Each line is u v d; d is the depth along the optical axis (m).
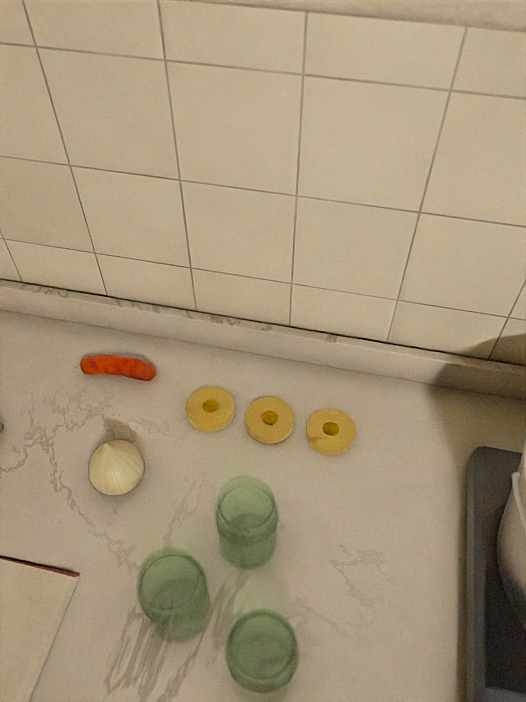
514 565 0.605
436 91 0.594
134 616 0.700
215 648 0.678
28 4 0.617
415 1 0.544
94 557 0.744
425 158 0.652
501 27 0.544
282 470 0.822
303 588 0.721
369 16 0.559
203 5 0.580
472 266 0.750
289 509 0.785
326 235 0.763
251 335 0.919
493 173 0.648
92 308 0.955
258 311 0.903
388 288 0.810
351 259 0.785
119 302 0.944
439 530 0.767
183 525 0.771
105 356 0.912
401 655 0.673
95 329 0.987
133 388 0.911
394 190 0.691
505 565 0.638
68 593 0.711
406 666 0.666
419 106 0.609
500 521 0.709
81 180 0.783
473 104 0.596
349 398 0.899
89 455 0.837
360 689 0.652
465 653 0.675
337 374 0.928
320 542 0.757
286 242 0.787
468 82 0.580
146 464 0.828
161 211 0.794
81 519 0.776
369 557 0.745
